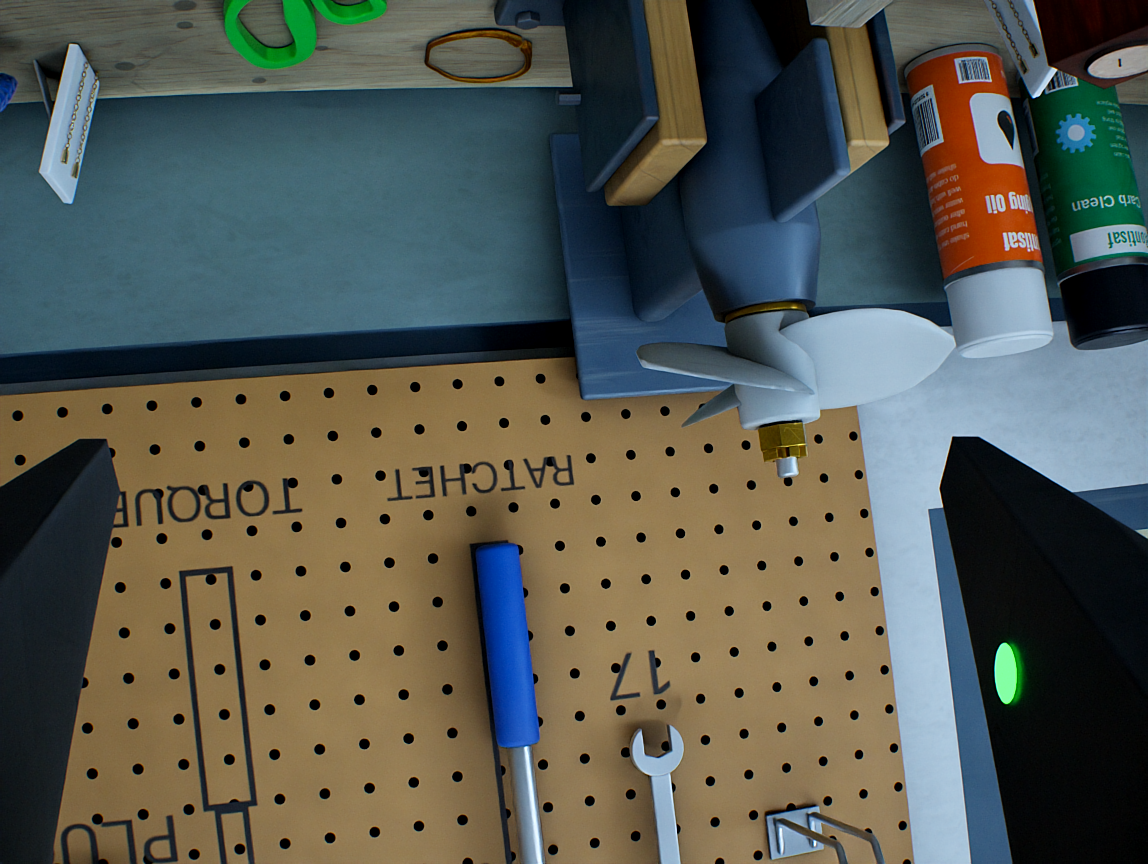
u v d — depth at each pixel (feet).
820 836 2.318
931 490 2.814
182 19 2.150
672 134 1.887
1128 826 0.241
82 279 2.409
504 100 2.693
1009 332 2.557
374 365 2.534
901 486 2.796
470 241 2.625
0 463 2.247
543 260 2.659
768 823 2.508
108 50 2.218
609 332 2.533
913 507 2.796
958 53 2.631
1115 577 0.280
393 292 2.566
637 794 2.459
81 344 2.390
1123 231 2.642
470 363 2.508
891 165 2.920
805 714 2.575
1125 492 2.954
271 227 2.522
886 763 2.605
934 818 2.696
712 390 2.578
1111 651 0.253
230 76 2.409
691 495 2.584
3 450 2.252
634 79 1.888
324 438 2.411
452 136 2.650
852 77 1.987
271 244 2.517
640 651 2.506
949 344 1.943
